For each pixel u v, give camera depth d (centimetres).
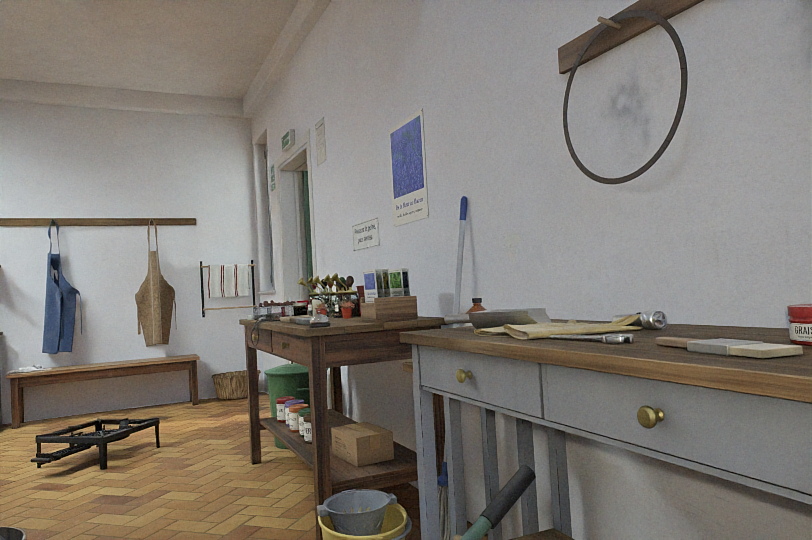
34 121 563.2
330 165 408.1
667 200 158.1
